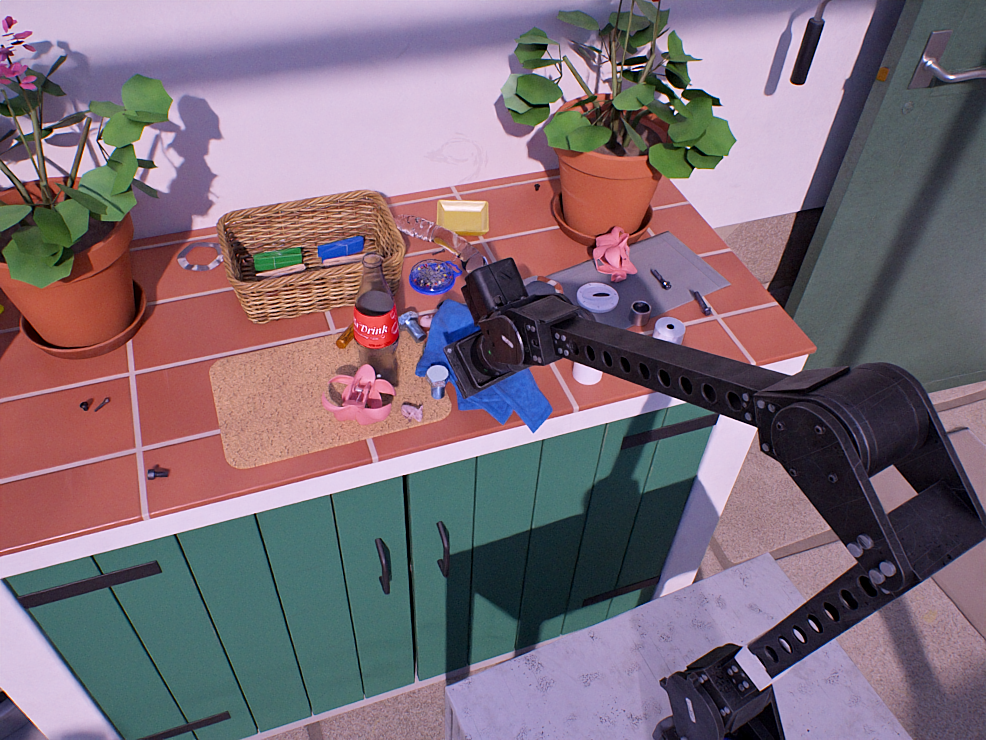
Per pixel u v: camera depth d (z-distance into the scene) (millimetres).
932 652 1816
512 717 962
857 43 1578
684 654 1022
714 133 1210
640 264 1353
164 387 1136
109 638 1197
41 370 1149
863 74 1638
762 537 2001
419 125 1386
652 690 990
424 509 1237
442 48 1304
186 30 1159
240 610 1260
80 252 1038
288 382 1146
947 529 533
